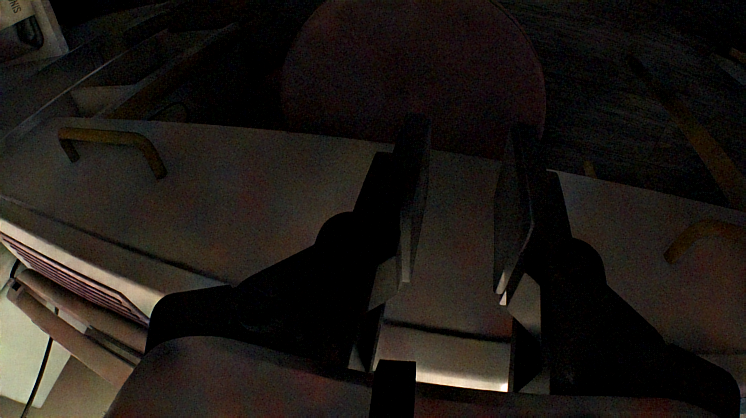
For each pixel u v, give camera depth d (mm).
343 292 56
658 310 143
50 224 174
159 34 784
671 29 547
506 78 318
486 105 339
